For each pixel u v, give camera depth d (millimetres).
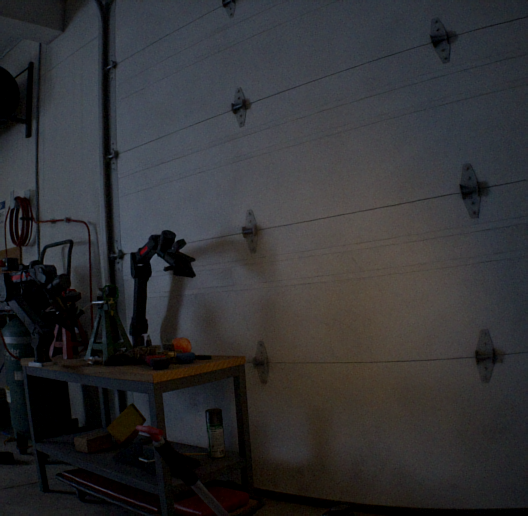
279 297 2068
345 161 1898
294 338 2010
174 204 2494
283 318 2050
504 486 1375
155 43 2667
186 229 2431
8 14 3115
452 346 1586
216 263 2298
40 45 3656
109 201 2866
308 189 2001
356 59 1876
